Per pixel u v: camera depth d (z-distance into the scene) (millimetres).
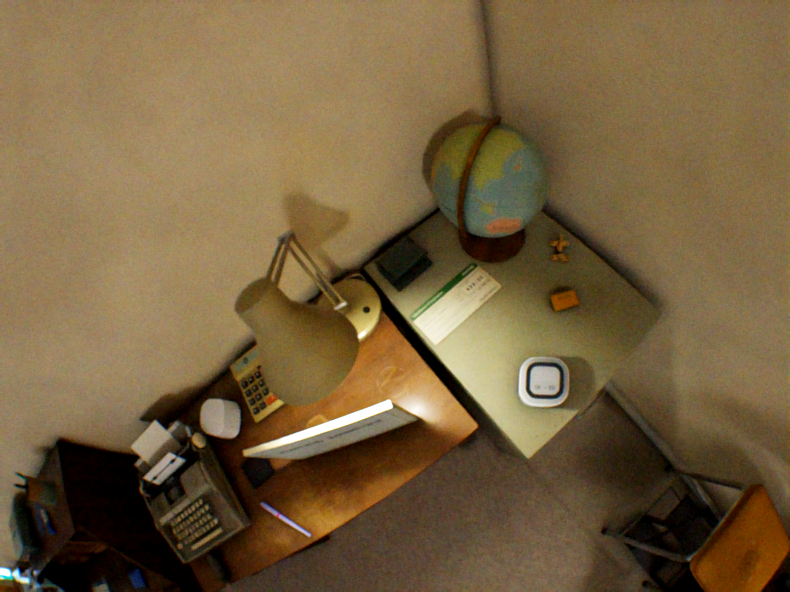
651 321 643
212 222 529
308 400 352
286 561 1169
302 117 499
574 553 967
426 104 633
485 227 617
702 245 466
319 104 499
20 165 195
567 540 1002
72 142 252
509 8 449
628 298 680
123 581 531
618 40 338
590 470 1107
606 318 675
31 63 119
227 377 801
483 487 1184
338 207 704
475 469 1223
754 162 269
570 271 743
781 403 388
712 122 300
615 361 631
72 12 119
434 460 616
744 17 129
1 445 318
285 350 333
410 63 533
